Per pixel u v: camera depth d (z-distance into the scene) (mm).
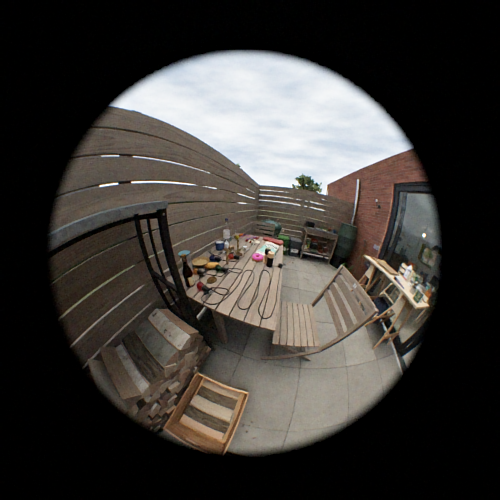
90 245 142
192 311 433
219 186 1023
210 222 1042
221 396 328
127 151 165
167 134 300
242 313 446
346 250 1882
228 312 445
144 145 227
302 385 393
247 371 581
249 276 712
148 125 166
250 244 1247
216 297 522
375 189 931
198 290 551
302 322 633
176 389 221
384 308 541
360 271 1535
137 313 389
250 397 362
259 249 1041
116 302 267
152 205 191
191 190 692
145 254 410
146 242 454
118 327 240
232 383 474
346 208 1934
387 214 744
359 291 358
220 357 688
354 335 651
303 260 2516
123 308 303
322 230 2175
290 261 2445
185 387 303
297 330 579
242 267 800
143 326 344
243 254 1002
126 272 343
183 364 319
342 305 450
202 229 947
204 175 765
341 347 598
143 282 452
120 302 297
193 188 704
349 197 2029
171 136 332
